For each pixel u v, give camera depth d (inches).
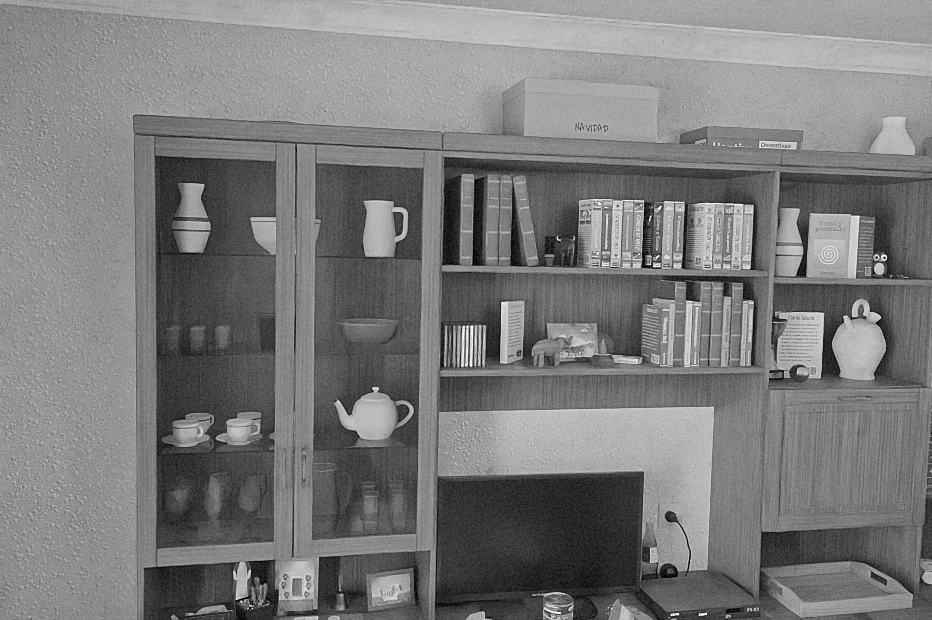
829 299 114.31
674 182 108.06
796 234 105.16
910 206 108.22
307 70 97.48
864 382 106.54
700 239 100.26
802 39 107.74
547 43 102.96
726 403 108.95
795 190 111.87
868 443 103.37
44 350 93.87
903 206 109.44
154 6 92.88
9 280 92.53
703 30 104.62
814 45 109.31
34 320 93.40
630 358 101.02
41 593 95.92
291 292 86.81
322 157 86.38
